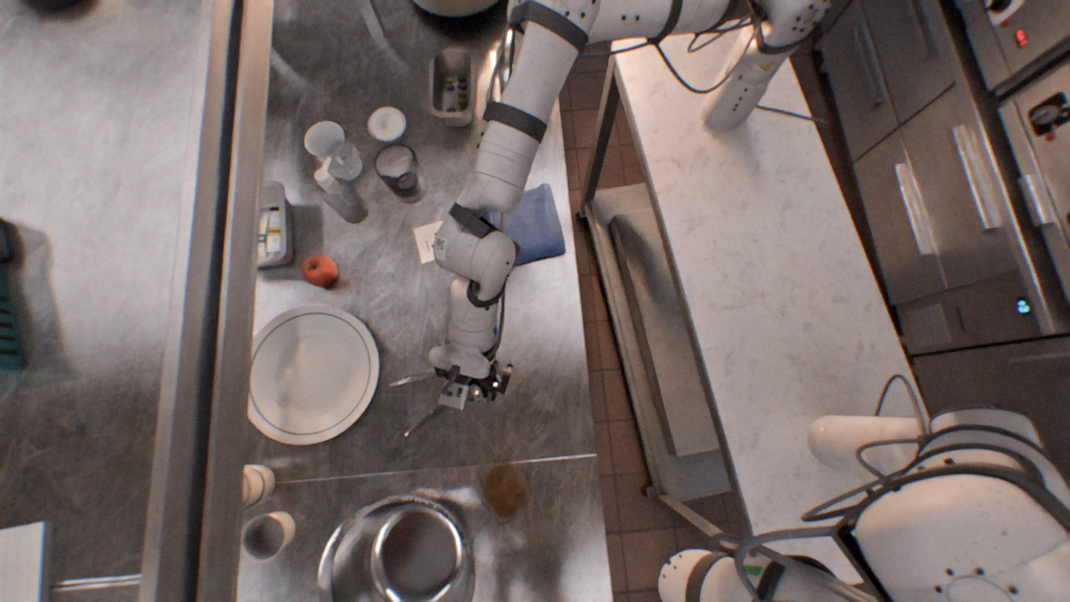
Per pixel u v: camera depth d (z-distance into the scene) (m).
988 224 1.271
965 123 1.336
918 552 0.214
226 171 0.384
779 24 0.668
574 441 0.828
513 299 0.890
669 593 0.461
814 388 0.815
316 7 1.056
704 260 0.873
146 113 0.396
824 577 0.267
